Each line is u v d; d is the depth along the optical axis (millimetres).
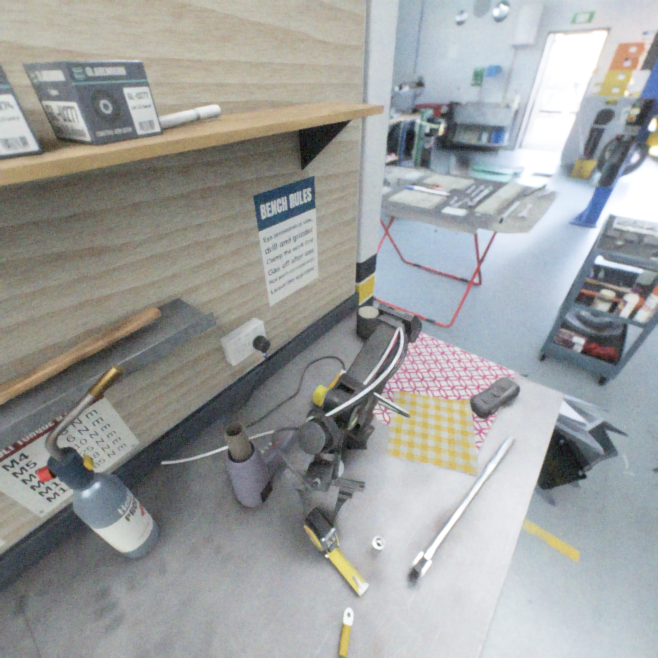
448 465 814
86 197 497
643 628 1240
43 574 657
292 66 684
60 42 415
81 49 432
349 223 1066
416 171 3056
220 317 794
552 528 1512
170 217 608
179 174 590
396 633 578
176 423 852
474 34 7284
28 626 596
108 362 535
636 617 1265
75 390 470
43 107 387
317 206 913
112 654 564
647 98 3299
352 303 1304
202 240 677
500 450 823
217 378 867
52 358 545
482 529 704
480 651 558
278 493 772
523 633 1236
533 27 6455
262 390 1020
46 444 466
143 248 591
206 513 741
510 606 1298
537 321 2717
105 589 636
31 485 598
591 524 1522
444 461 823
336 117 598
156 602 618
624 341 2235
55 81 348
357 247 1219
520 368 2305
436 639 571
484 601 610
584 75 11483
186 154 586
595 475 1700
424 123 4570
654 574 1369
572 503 1595
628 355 1951
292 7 635
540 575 1375
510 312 2822
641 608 1286
